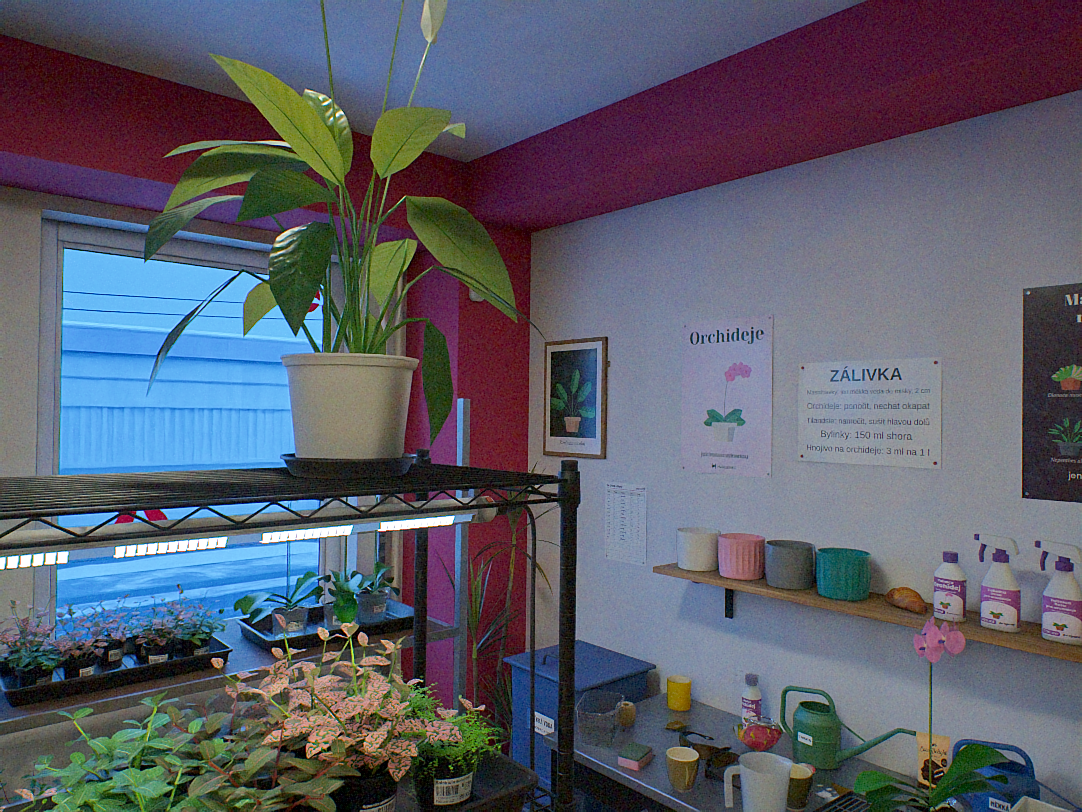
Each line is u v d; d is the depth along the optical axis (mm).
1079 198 1834
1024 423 1910
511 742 2934
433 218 901
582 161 2617
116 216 2650
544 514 3256
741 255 2543
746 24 2002
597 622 3010
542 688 2625
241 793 664
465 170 3122
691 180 2578
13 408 2456
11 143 2120
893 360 2156
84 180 2366
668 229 2778
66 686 1842
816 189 2345
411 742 774
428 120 776
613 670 2652
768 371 2455
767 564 2255
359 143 2812
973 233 2009
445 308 3169
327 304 839
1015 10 1631
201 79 2379
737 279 2553
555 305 3228
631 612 2878
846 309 2267
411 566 3330
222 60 717
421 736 838
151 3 1938
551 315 3245
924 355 2097
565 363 3149
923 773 1949
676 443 2733
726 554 2355
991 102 1914
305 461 809
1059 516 1853
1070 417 1837
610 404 2979
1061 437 1850
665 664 2752
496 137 2843
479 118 2663
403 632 2431
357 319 852
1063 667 1842
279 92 757
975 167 2008
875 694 2181
